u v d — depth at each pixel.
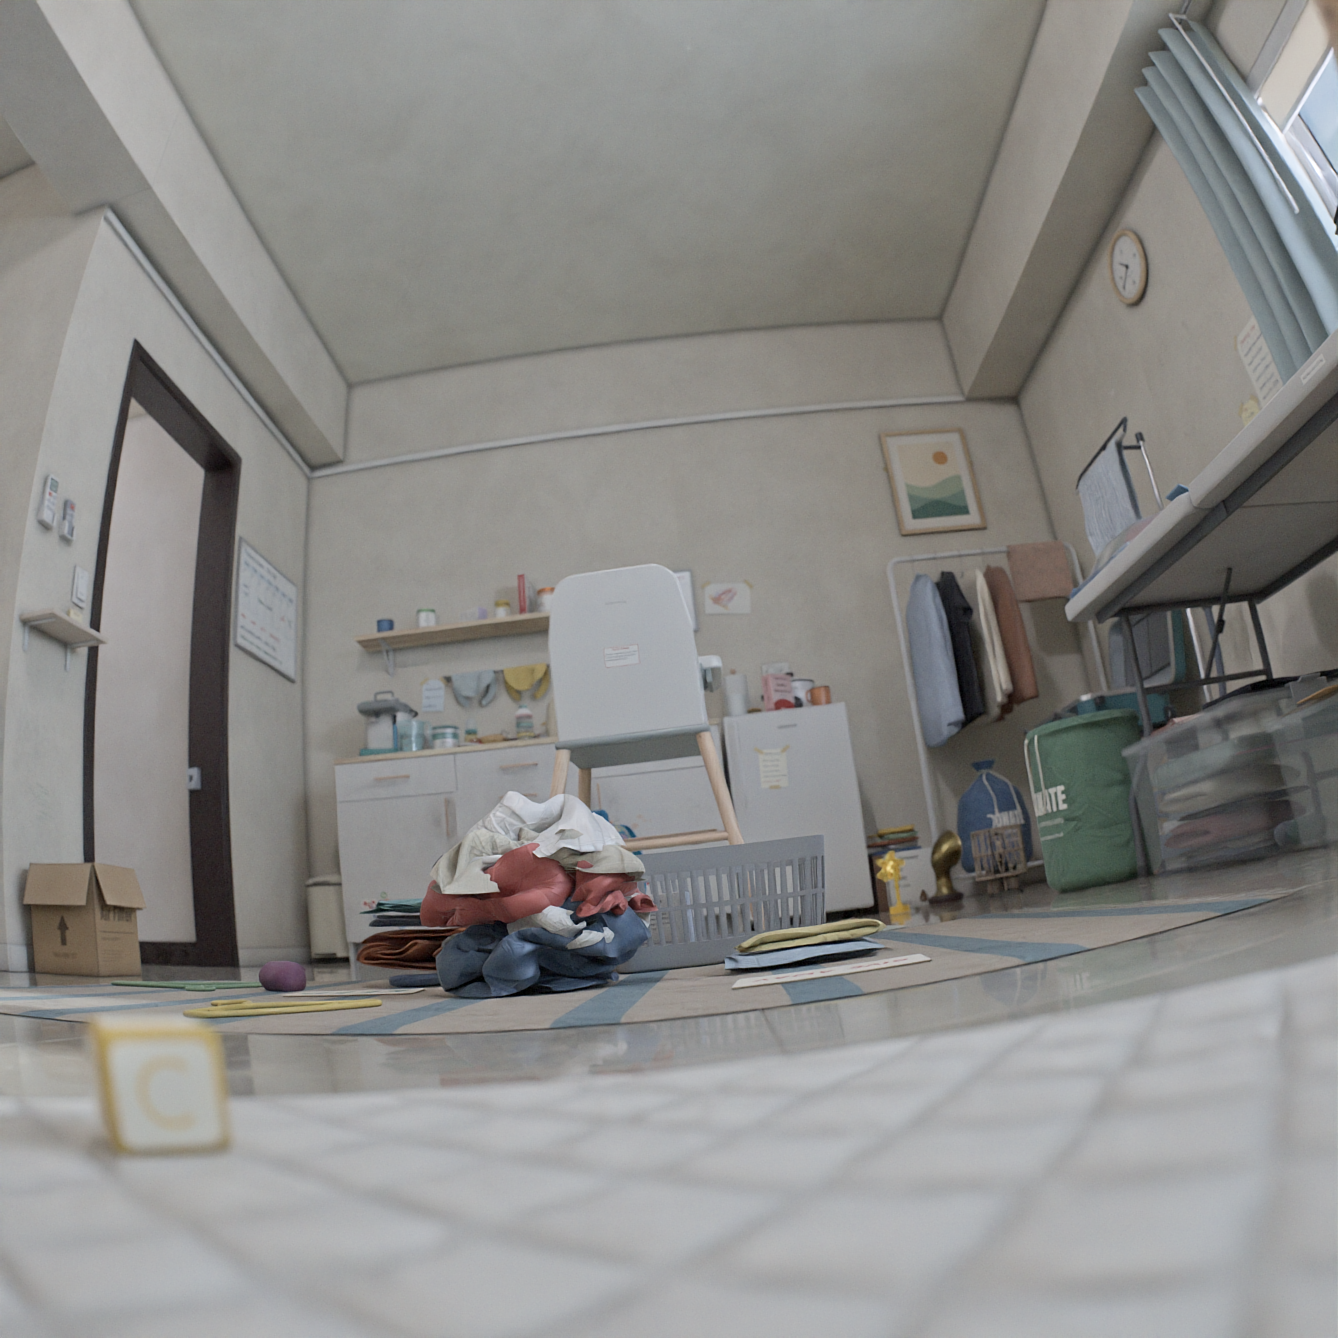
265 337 3.564
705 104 3.188
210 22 2.296
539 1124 0.274
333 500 4.533
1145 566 2.009
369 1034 0.767
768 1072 0.335
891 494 4.509
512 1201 0.187
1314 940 0.466
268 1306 0.114
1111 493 2.891
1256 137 2.039
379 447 4.611
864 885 3.509
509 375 4.714
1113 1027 0.292
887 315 4.743
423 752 3.698
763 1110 0.267
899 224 4.006
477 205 3.578
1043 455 4.434
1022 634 3.717
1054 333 4.030
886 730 4.194
